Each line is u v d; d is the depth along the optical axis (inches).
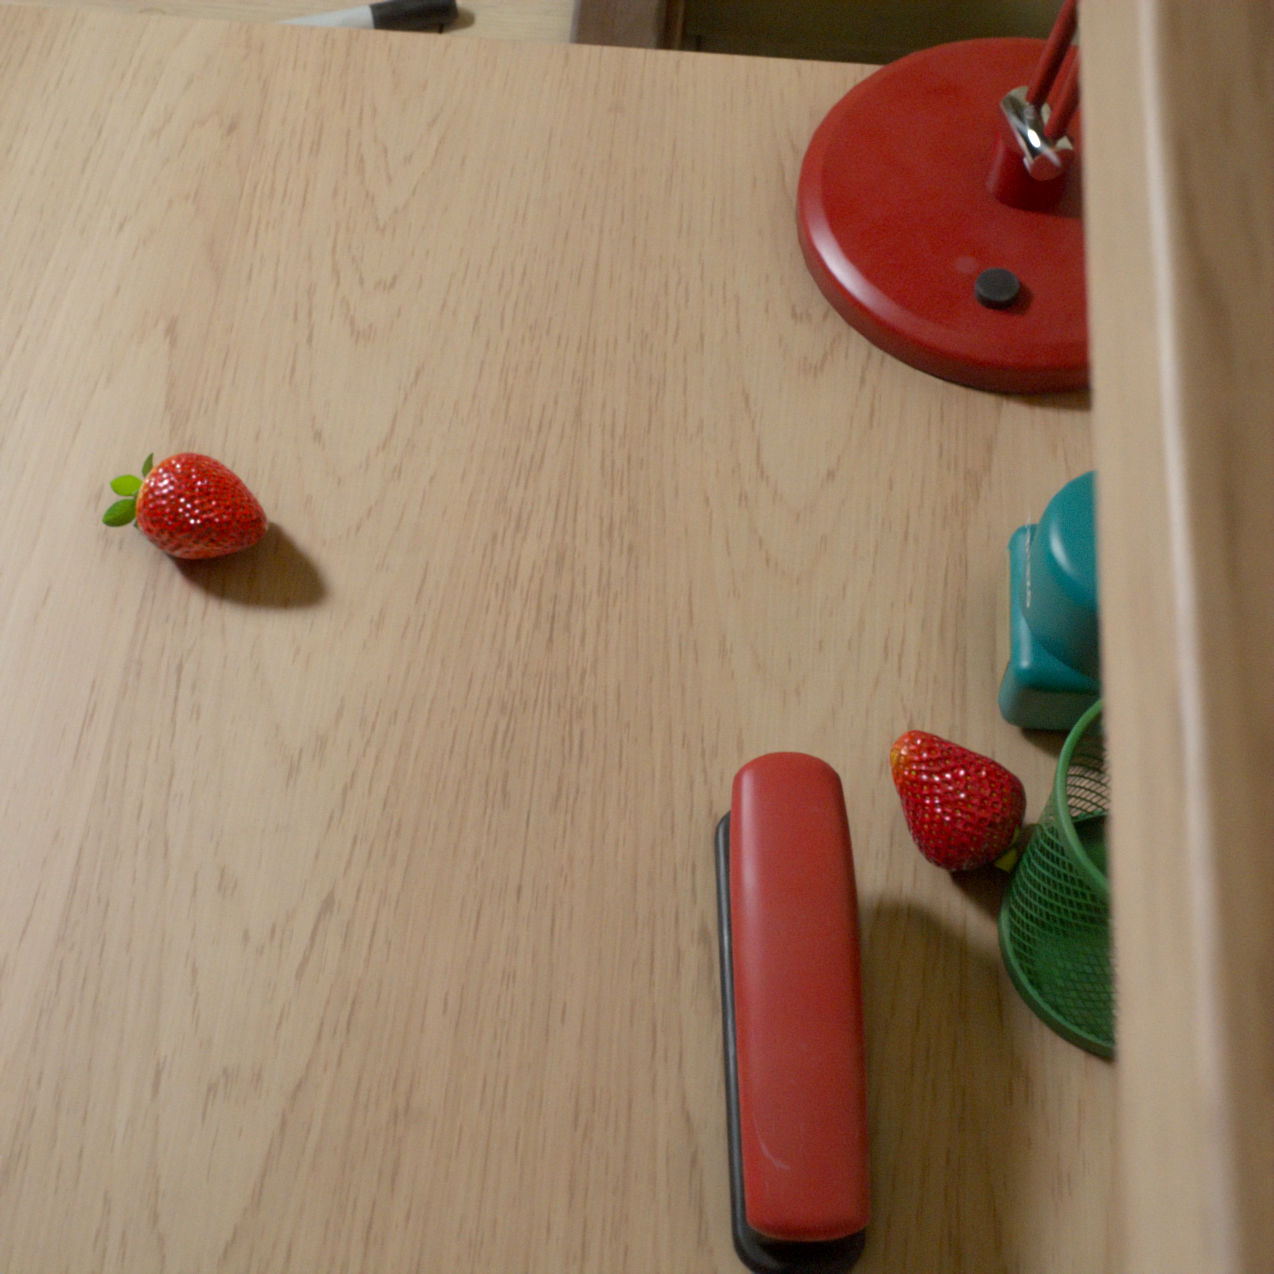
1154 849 5.12
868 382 29.81
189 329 30.11
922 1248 23.42
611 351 30.03
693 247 31.08
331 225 31.19
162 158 31.84
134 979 24.93
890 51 69.66
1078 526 24.75
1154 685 5.26
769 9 68.73
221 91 32.60
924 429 29.39
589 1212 23.57
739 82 32.88
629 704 27.00
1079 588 24.45
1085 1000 23.73
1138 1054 5.11
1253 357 5.52
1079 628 24.83
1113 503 5.99
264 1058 24.44
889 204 30.50
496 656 27.34
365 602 27.74
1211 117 5.98
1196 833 4.82
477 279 30.69
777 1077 22.35
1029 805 26.33
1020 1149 24.02
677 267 30.87
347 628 27.53
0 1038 24.52
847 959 22.88
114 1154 23.82
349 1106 24.16
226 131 32.15
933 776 24.78
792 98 32.72
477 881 25.66
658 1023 24.75
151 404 29.40
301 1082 24.30
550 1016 24.77
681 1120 24.14
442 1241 23.37
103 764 26.42
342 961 25.09
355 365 29.82
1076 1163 23.95
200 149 31.95
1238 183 5.85
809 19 68.96
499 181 31.71
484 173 31.79
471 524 28.42
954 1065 24.54
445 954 25.16
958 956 25.25
